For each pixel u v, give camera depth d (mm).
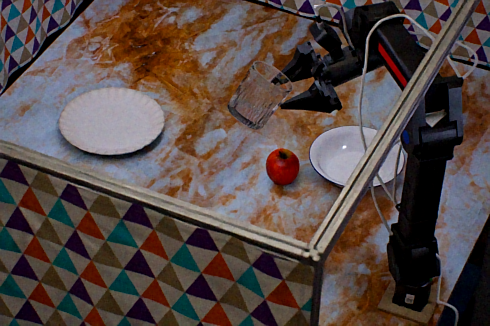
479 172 2693
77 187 1551
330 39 2326
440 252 2525
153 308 1612
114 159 2697
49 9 2958
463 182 2670
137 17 3055
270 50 2975
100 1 3098
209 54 2959
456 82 2155
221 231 1491
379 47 2281
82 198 1534
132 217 1526
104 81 2880
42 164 1556
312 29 2340
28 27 2875
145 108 2791
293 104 2379
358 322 2391
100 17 3052
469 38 2926
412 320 2393
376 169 1582
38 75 2890
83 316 1676
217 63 2936
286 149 2642
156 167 2682
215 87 2874
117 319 1644
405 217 2299
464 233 2564
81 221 1561
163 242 1527
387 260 2506
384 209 2608
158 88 2867
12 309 1726
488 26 2890
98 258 1587
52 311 1702
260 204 2610
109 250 1572
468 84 2902
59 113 2798
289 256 1474
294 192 2637
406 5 2944
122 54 2952
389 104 2846
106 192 1541
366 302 2427
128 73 2903
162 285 1576
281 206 2607
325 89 2353
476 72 2934
